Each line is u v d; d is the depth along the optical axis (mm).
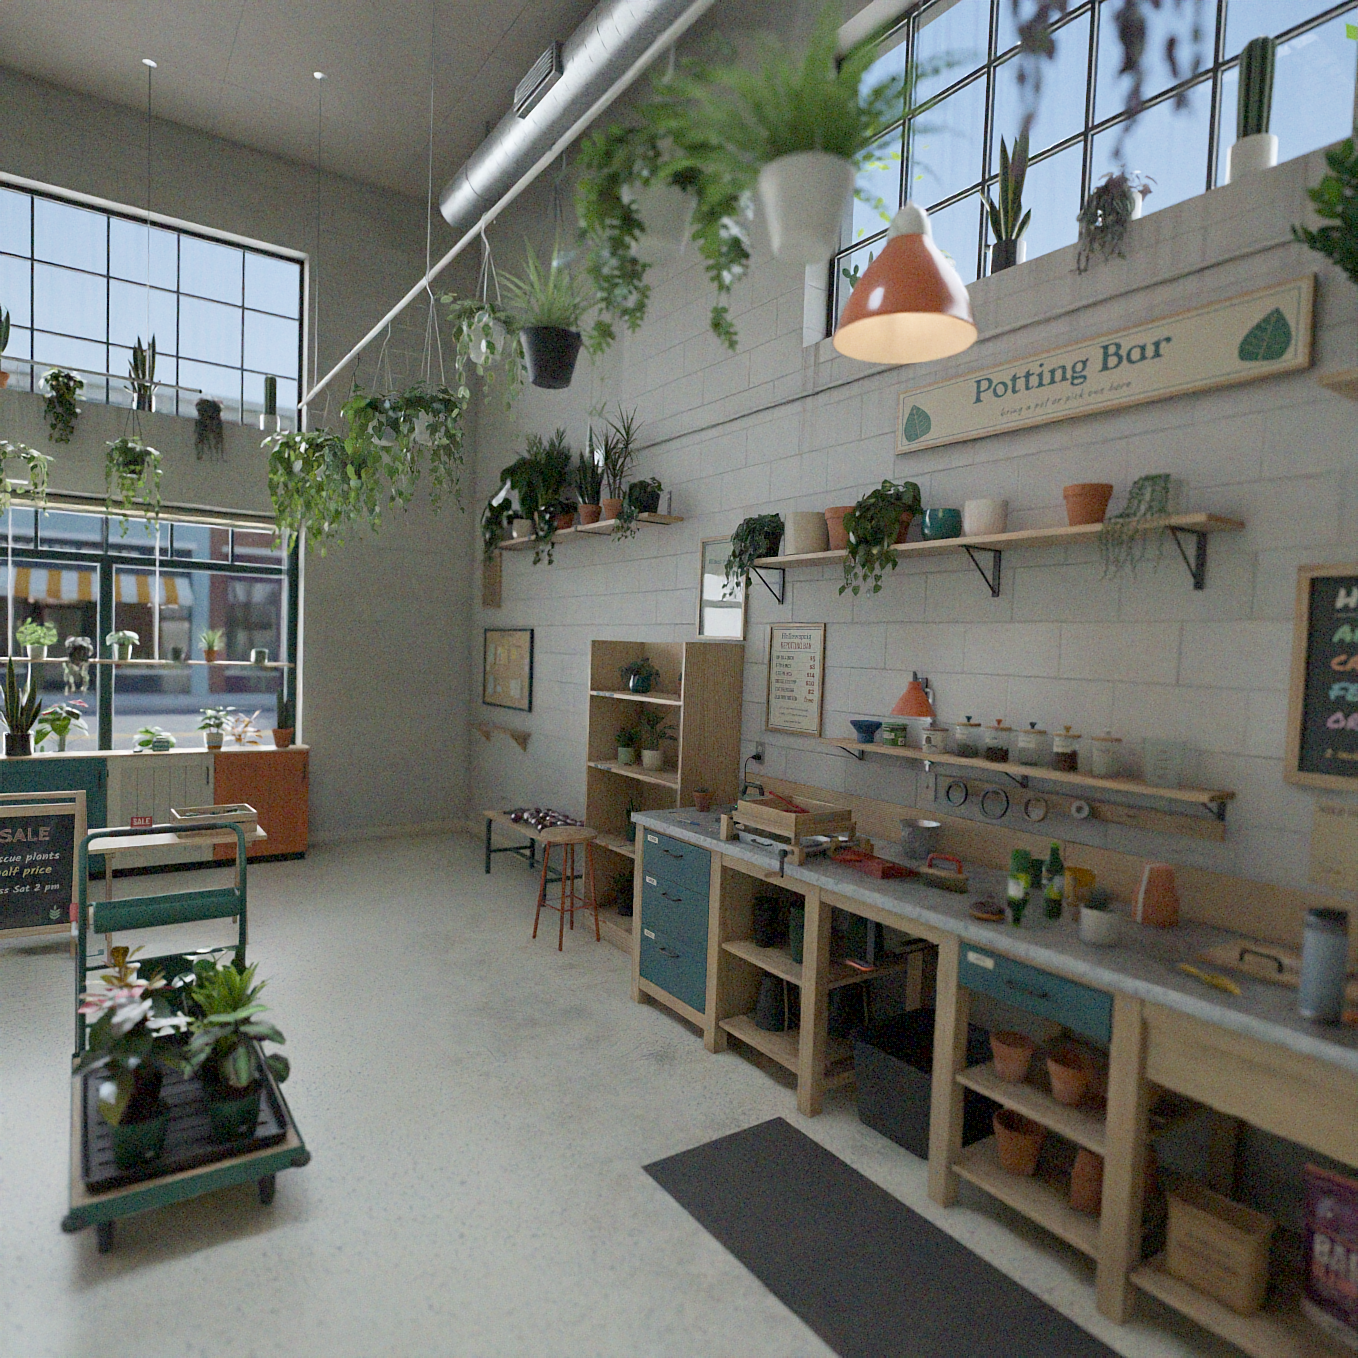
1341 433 2404
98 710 6366
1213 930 2600
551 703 6413
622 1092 3299
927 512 3334
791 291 4264
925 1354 2101
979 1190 2768
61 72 5730
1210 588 2681
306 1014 3883
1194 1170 2714
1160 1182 2608
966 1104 2960
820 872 3126
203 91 5877
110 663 6209
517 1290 2269
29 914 4422
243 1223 2490
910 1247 2483
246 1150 2487
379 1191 2656
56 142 5871
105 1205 2242
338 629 7076
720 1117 3147
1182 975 2210
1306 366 2440
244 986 2708
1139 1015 2178
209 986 2738
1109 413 2946
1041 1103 2495
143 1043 2353
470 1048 3613
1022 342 3218
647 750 4849
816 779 4109
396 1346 2076
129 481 6214
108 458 5623
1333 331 2420
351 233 6959
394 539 7288
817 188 1788
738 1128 3078
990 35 3513
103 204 6110
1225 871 2643
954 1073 2654
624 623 5559
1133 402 2841
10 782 5519
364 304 7045
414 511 7368
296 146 6495
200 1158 2418
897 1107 2992
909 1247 2481
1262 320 2531
